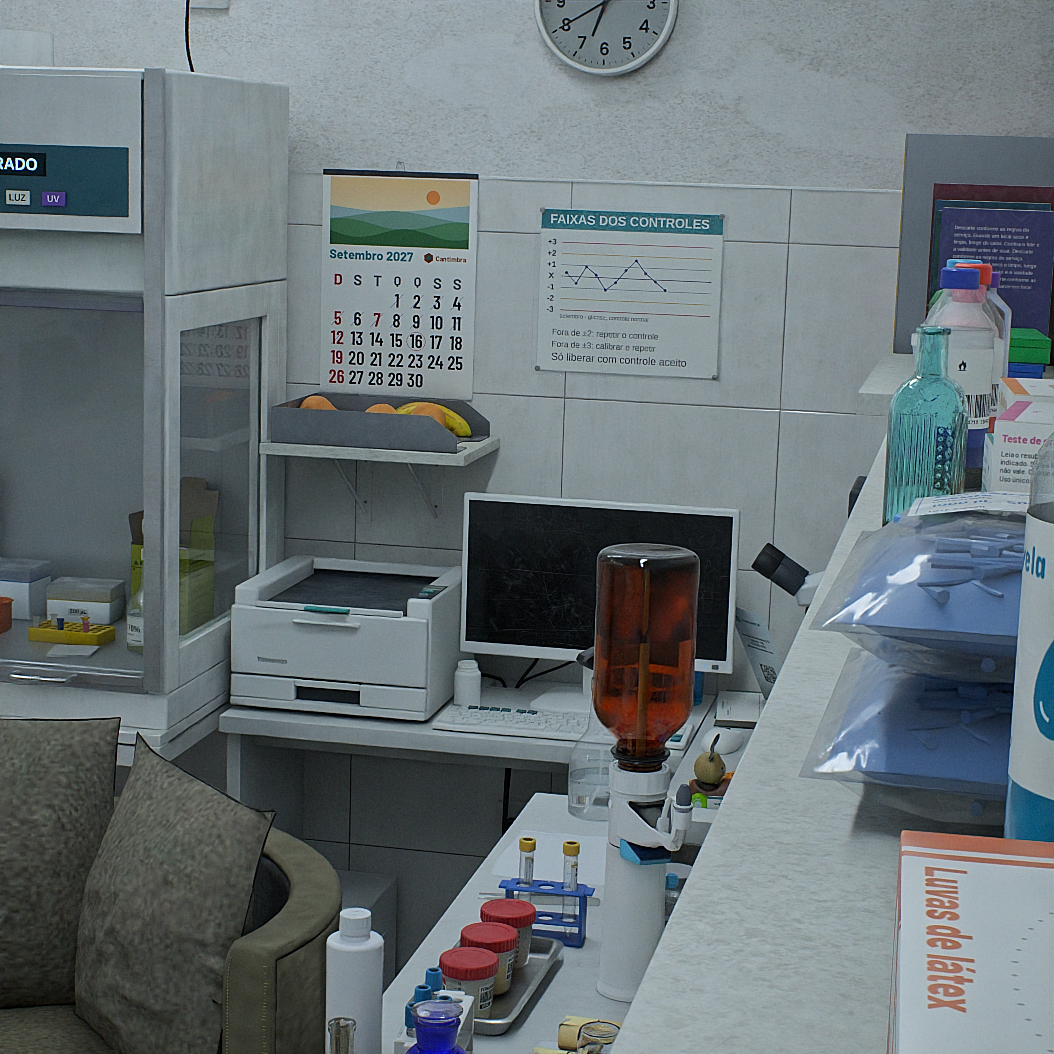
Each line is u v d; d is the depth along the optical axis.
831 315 3.884
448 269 4.019
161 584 3.528
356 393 4.095
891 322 3.863
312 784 4.246
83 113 3.419
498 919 2.222
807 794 0.989
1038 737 0.735
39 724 3.289
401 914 4.250
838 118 3.828
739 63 3.850
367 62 3.994
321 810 4.251
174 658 3.591
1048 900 0.600
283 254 4.001
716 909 0.832
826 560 3.957
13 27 4.131
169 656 3.568
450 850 4.206
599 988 2.190
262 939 2.836
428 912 4.237
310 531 4.163
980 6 3.746
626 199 3.930
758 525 3.974
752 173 3.876
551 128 3.940
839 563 1.575
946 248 3.183
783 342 3.911
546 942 2.284
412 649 3.714
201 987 2.868
